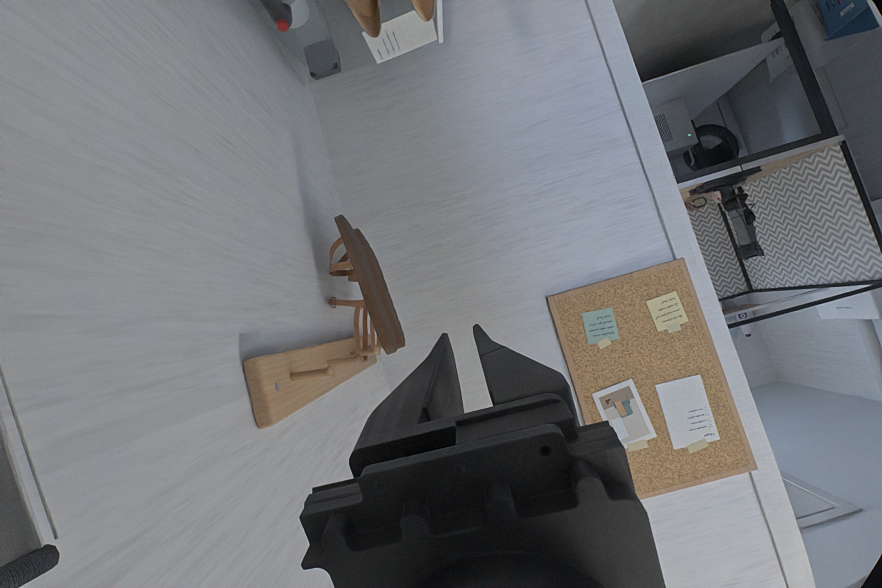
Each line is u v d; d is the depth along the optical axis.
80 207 0.231
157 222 0.292
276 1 0.509
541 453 0.086
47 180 0.215
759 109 3.009
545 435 0.084
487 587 0.078
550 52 0.979
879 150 2.300
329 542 0.089
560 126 0.961
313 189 0.759
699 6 1.978
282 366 0.390
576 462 0.085
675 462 0.867
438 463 0.088
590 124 0.957
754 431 0.865
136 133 0.298
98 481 0.196
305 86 0.955
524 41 0.985
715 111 3.232
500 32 0.992
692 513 0.870
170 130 0.342
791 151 1.989
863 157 2.401
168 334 0.271
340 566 0.090
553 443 0.085
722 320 0.896
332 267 0.620
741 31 2.343
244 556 0.284
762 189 2.547
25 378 0.177
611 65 0.955
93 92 0.267
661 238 0.924
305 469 0.410
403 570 0.088
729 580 0.854
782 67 2.354
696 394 0.873
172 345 0.272
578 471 0.082
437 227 0.961
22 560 0.084
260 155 0.535
